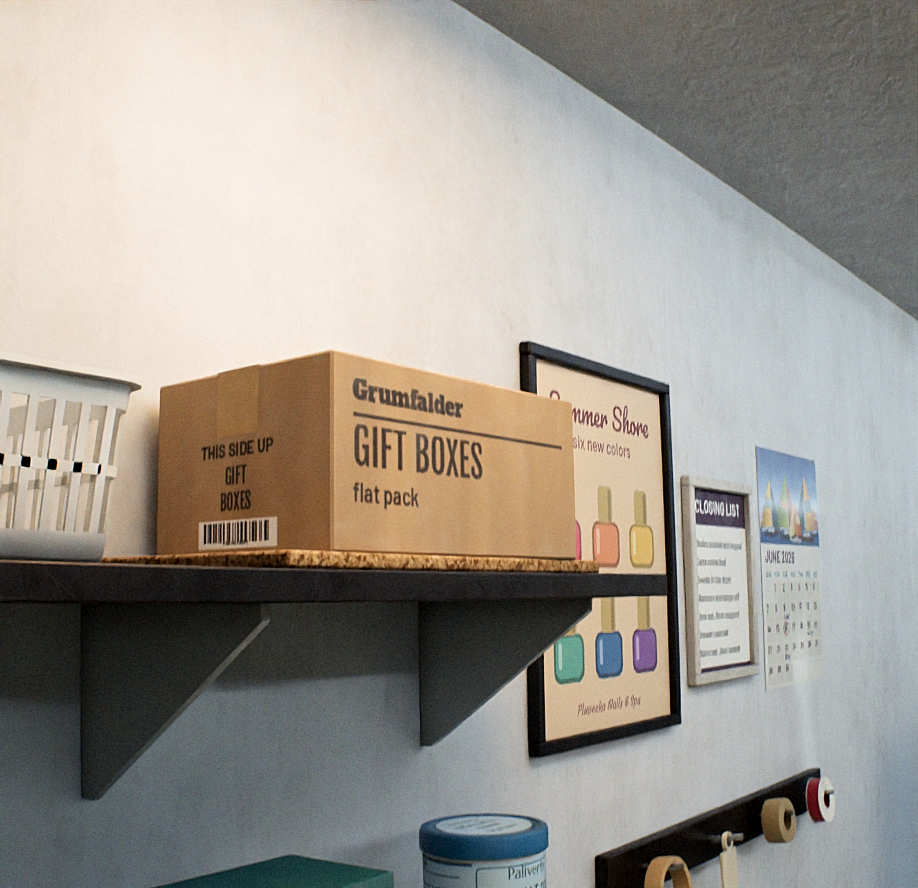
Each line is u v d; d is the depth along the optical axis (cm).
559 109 152.2
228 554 74.4
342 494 77.8
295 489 79.3
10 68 83.6
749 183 197.2
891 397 269.8
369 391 81.0
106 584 59.1
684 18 138.7
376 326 116.7
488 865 97.0
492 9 136.3
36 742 80.0
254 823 96.2
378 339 116.7
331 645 106.5
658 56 149.2
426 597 80.8
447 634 114.7
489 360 132.5
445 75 131.2
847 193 202.0
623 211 164.1
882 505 254.7
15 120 83.8
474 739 122.8
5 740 78.0
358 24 119.1
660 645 158.5
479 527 89.3
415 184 124.4
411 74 125.9
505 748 127.3
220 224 100.5
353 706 108.0
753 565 185.4
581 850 138.0
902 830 249.0
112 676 81.4
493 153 137.8
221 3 102.8
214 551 84.1
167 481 88.6
